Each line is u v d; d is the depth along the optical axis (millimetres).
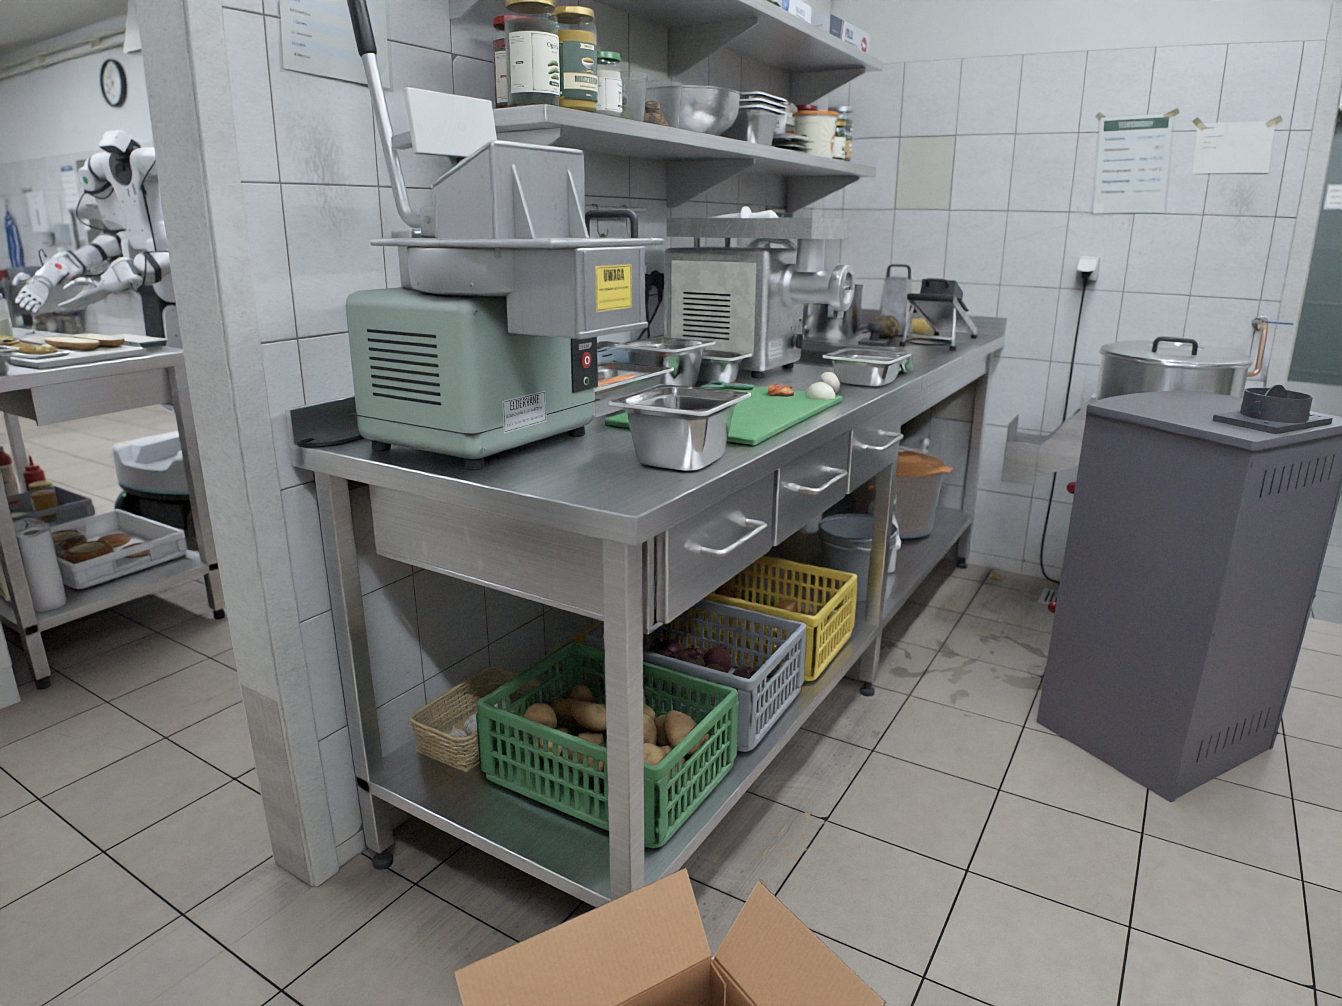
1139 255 2690
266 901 1587
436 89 1565
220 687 2339
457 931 1531
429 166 1584
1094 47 2600
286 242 1362
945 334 2945
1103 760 2030
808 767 2022
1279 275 2501
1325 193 5154
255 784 1931
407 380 1262
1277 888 1614
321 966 1446
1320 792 1898
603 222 2069
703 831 1490
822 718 2226
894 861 1714
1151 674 1885
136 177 3047
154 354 2430
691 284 2059
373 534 1622
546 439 1451
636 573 1147
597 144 1802
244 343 1318
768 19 2053
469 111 1261
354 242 1473
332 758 1622
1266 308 2542
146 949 1463
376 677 1688
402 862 1700
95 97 5607
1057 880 1655
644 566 1178
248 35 1241
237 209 1268
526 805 1543
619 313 1192
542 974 1096
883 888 1642
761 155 2094
